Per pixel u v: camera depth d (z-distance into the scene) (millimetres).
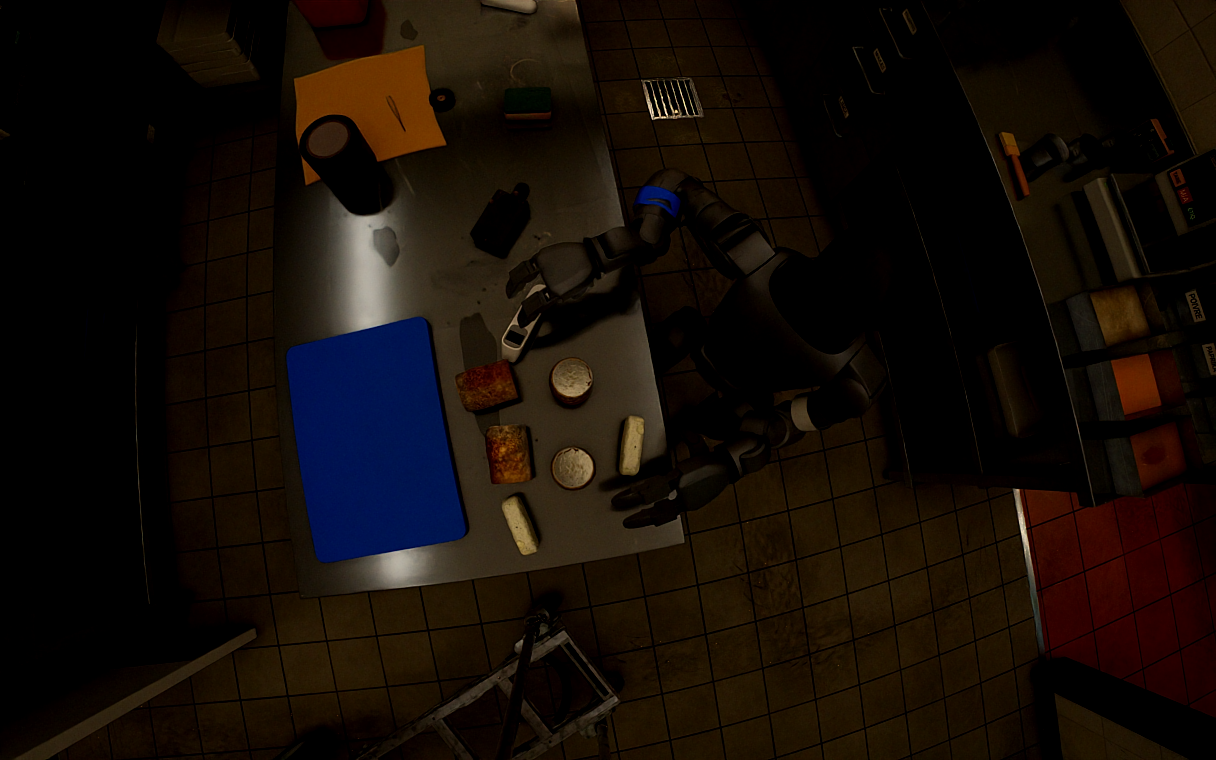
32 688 1044
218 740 1411
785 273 637
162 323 1640
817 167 1974
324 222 839
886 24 1189
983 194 1417
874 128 1416
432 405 788
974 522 1771
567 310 847
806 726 1589
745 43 2067
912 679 1646
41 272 1392
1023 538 1776
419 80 903
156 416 1582
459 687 1527
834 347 629
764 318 660
